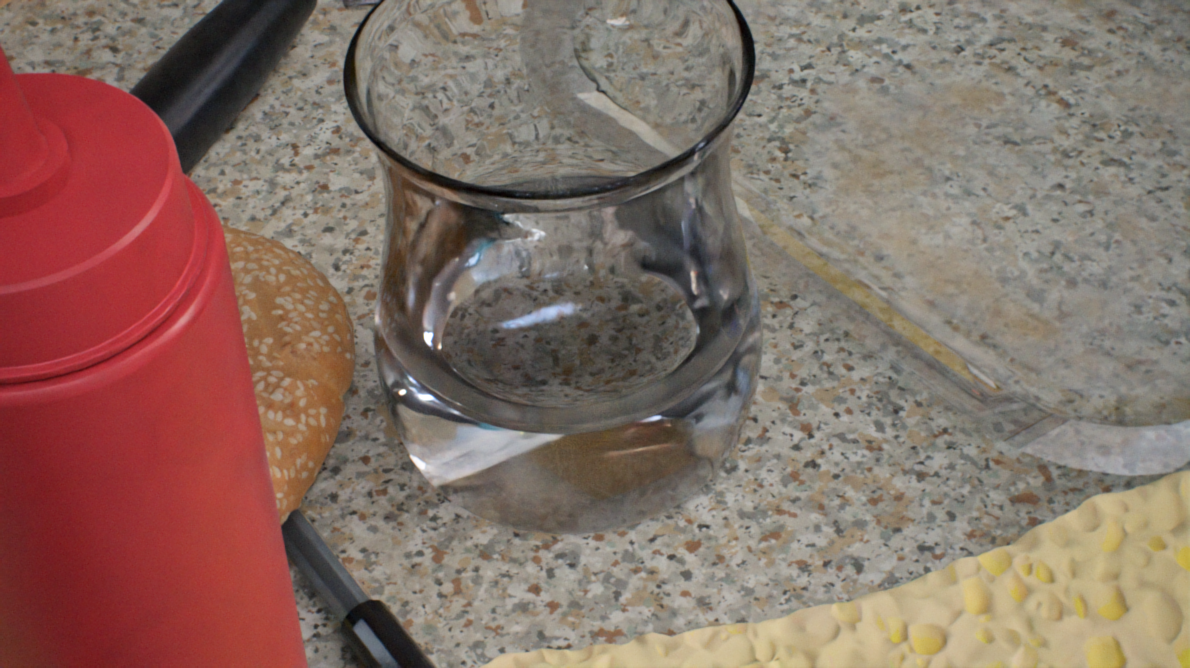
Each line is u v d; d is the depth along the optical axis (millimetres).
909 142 607
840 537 521
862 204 592
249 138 619
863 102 618
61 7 659
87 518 356
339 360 526
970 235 583
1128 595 447
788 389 551
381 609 499
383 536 526
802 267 578
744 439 541
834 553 518
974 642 443
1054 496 526
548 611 511
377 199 601
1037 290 570
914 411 545
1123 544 456
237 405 369
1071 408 544
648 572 517
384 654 489
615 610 510
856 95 620
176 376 350
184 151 596
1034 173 597
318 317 527
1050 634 442
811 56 632
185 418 356
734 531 523
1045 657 438
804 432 542
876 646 444
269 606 396
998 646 441
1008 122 611
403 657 490
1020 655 440
